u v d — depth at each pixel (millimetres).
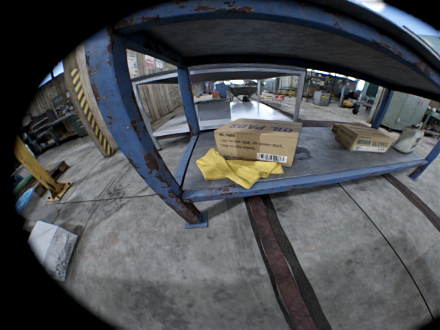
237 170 526
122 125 187
